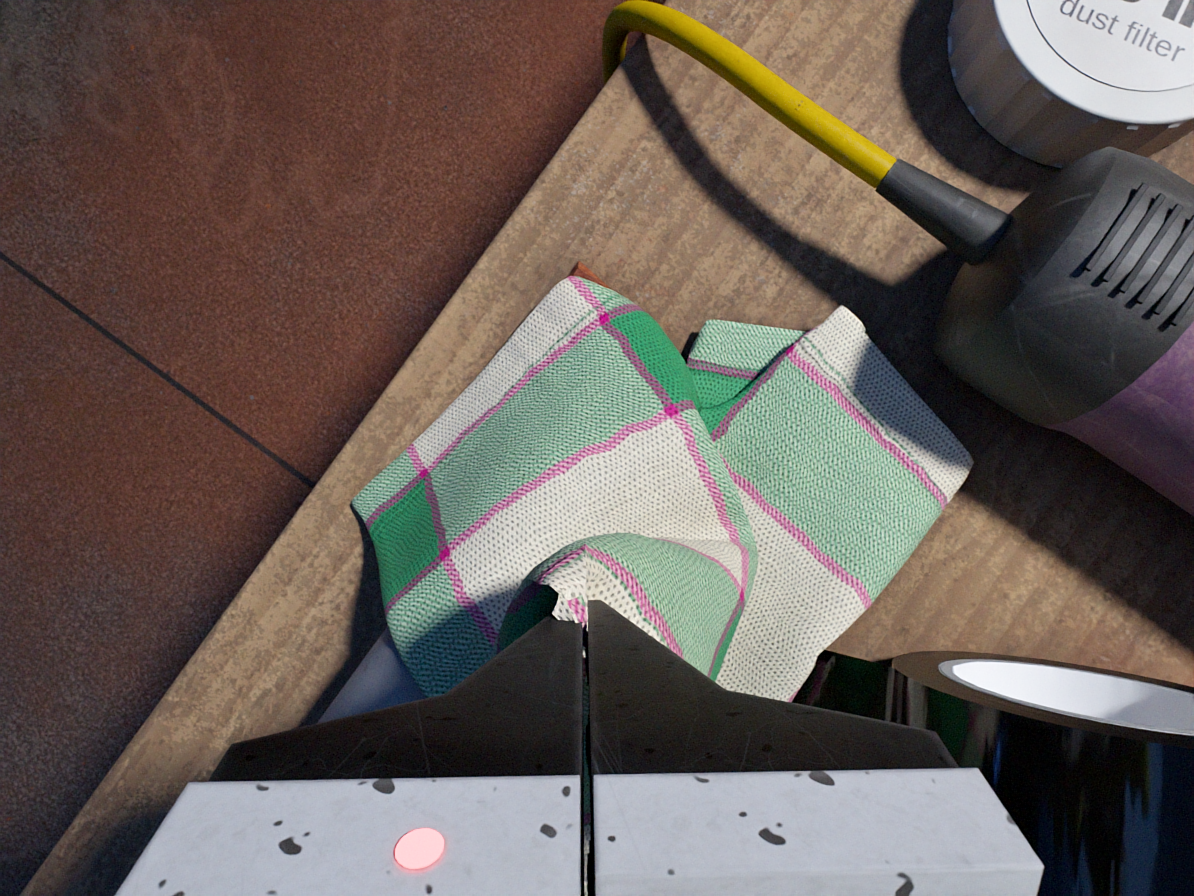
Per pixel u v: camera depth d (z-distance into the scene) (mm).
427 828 66
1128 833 140
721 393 231
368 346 1069
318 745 79
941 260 236
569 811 68
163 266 1094
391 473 236
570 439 204
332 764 77
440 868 62
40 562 1065
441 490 222
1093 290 170
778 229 239
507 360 232
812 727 82
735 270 239
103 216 1104
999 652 226
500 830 66
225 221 1094
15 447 1080
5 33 1135
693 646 161
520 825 66
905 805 68
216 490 1061
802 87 243
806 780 71
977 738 158
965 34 229
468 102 1090
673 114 244
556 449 203
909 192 200
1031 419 203
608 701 90
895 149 240
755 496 224
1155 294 167
